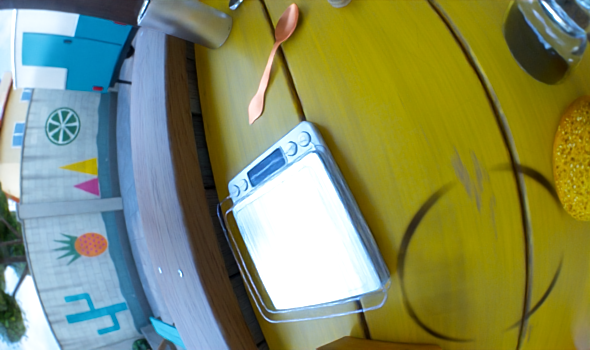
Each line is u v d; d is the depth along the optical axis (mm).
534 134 77
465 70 101
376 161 138
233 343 169
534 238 75
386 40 129
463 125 105
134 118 282
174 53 230
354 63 143
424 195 120
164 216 211
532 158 78
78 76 2299
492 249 93
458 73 104
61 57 1731
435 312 110
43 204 2364
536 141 76
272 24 192
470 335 92
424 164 120
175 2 154
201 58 253
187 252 184
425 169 120
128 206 3701
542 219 72
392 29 125
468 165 104
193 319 197
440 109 113
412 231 124
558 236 62
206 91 243
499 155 92
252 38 199
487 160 97
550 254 65
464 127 105
